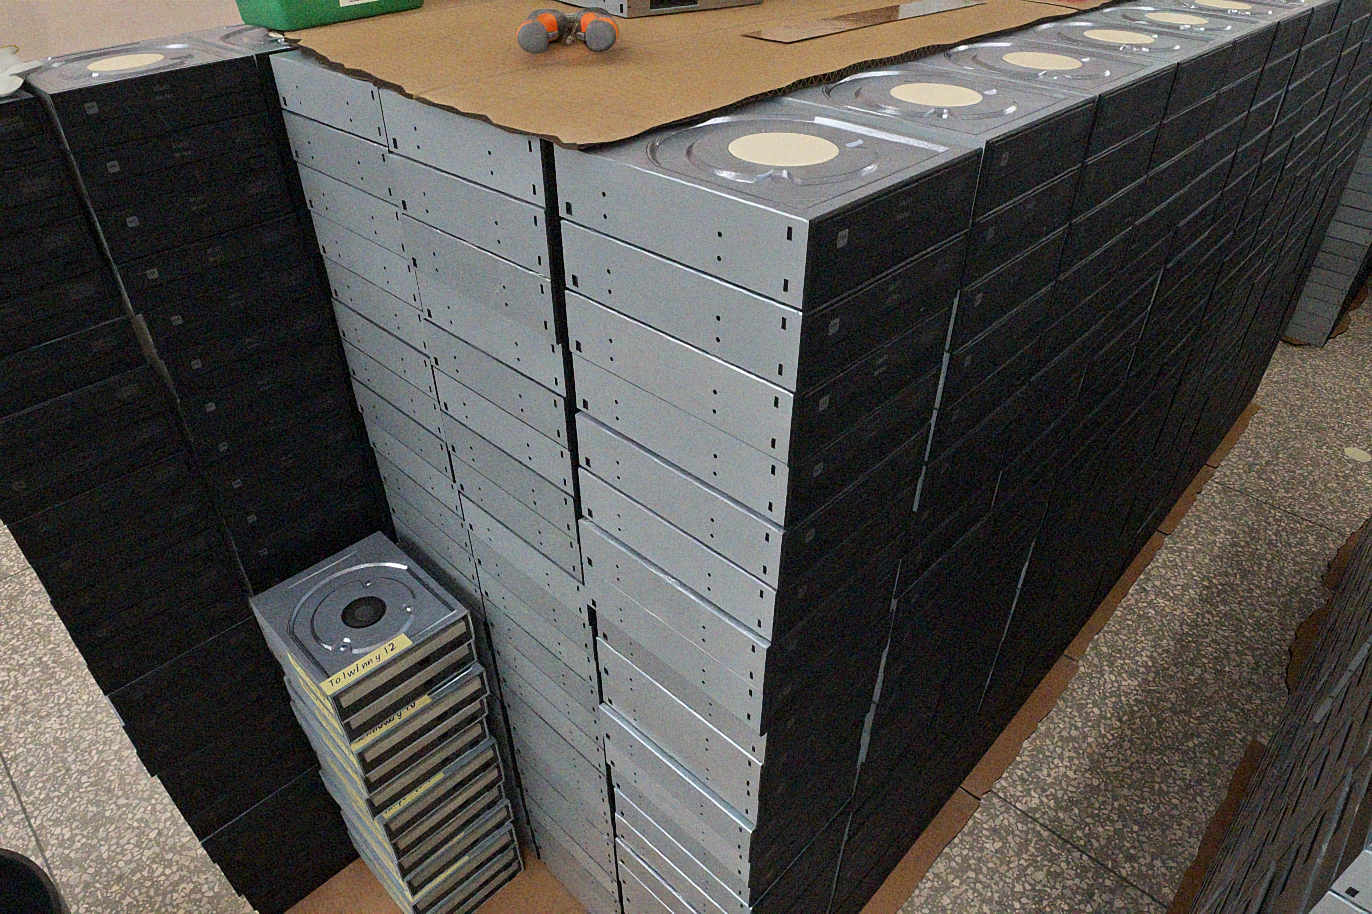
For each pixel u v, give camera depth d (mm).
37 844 1138
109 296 647
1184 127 688
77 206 605
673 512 515
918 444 529
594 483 563
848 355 418
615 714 713
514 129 452
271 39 700
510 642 825
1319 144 1251
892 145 449
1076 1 818
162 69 624
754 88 511
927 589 675
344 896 1084
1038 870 1114
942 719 926
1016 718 1304
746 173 404
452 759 909
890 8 754
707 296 416
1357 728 641
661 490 514
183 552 771
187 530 762
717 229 393
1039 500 827
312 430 816
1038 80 558
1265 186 1051
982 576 785
